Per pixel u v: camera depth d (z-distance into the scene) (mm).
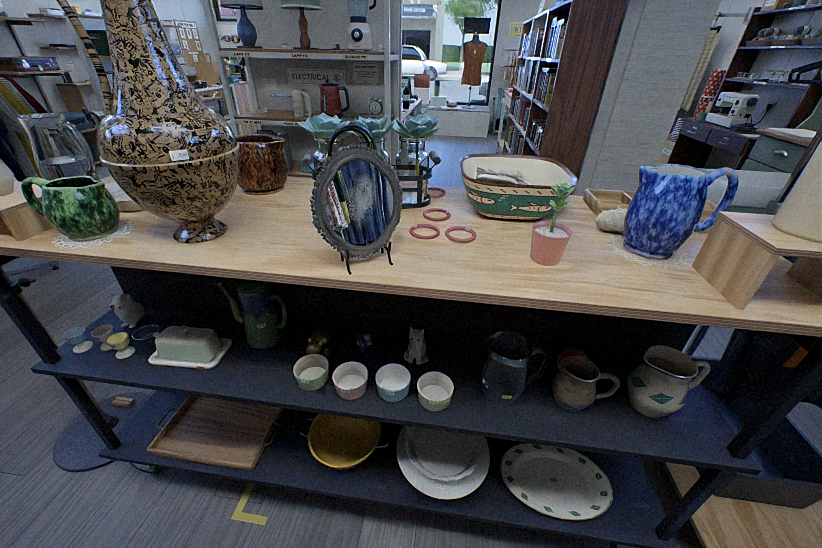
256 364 946
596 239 778
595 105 2188
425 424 807
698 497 838
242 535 1137
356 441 1169
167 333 944
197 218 695
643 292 608
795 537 1026
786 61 3117
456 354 991
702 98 3901
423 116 873
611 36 2000
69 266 2484
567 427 804
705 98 3872
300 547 1113
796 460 1133
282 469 1102
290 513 1193
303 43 2299
